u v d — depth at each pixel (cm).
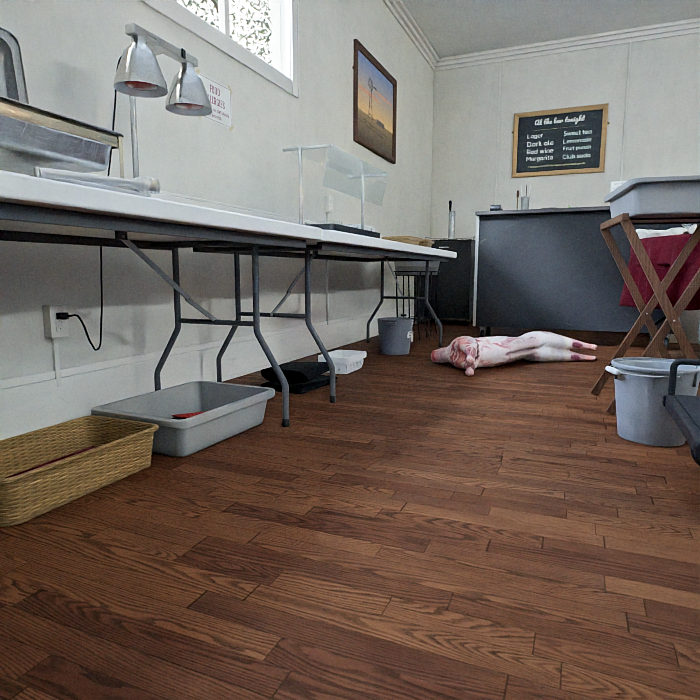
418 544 114.7
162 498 137.9
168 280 183.7
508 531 120.6
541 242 426.9
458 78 630.2
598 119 578.5
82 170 149.2
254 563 107.0
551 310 430.3
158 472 155.9
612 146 577.6
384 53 486.3
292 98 341.2
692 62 541.2
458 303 591.9
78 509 131.4
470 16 526.5
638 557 109.6
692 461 166.1
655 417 178.7
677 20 533.8
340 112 407.8
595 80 576.2
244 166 297.6
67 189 103.8
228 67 279.7
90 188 108.7
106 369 216.2
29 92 181.5
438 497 138.9
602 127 577.2
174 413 209.4
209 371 277.2
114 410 174.5
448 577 102.2
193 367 265.4
